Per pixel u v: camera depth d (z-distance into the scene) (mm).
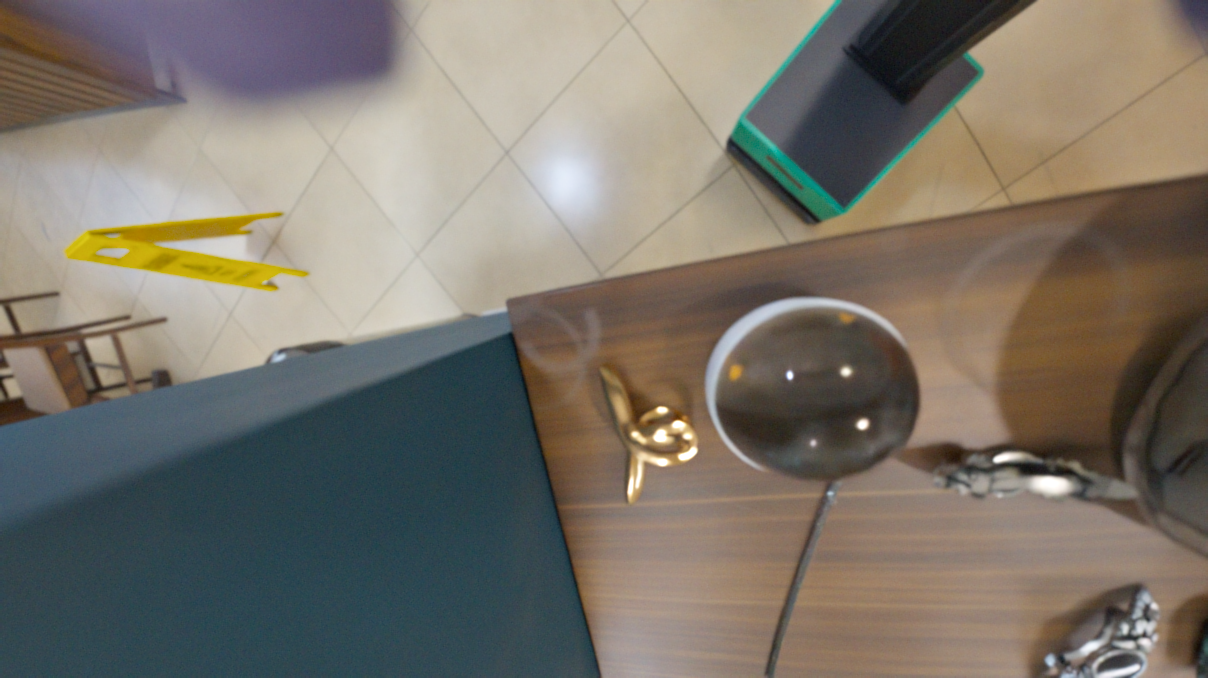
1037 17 761
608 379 153
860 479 158
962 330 132
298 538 69
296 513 69
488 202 1193
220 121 1332
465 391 134
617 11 955
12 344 1247
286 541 66
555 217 1159
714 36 924
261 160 1341
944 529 155
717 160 1010
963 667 174
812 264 138
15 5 897
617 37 974
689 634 207
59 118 1474
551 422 185
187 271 1170
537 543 176
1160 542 135
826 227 997
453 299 1331
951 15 507
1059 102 797
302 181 1327
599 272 1182
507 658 134
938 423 143
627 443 156
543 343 173
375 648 81
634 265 1148
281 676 61
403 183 1240
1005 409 136
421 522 102
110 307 1817
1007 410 136
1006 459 138
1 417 1759
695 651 210
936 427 144
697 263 147
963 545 156
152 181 1498
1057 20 753
